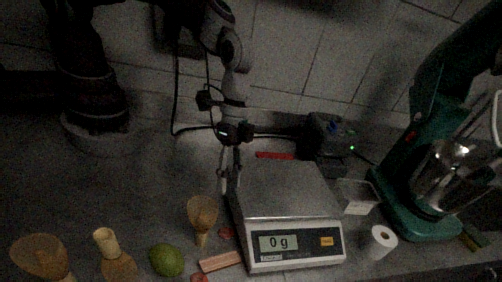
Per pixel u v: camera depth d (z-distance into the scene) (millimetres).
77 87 490
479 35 540
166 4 341
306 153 772
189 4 329
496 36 521
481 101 1008
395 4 657
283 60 697
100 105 520
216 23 326
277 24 626
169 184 602
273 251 513
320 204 569
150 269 471
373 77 807
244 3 578
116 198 539
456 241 794
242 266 529
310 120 732
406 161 748
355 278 595
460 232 748
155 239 509
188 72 662
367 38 707
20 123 582
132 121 619
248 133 394
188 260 503
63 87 500
